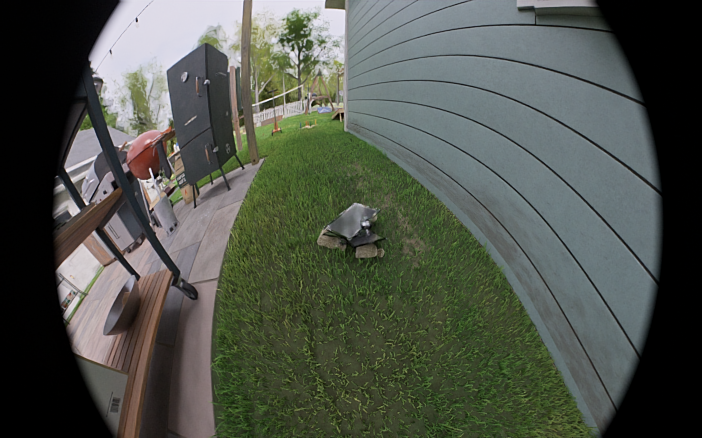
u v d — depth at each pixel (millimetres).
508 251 387
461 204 651
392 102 968
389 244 580
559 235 140
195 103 396
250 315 325
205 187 1120
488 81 270
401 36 553
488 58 205
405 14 397
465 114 466
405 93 801
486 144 417
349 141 1612
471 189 569
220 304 325
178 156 1319
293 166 1113
